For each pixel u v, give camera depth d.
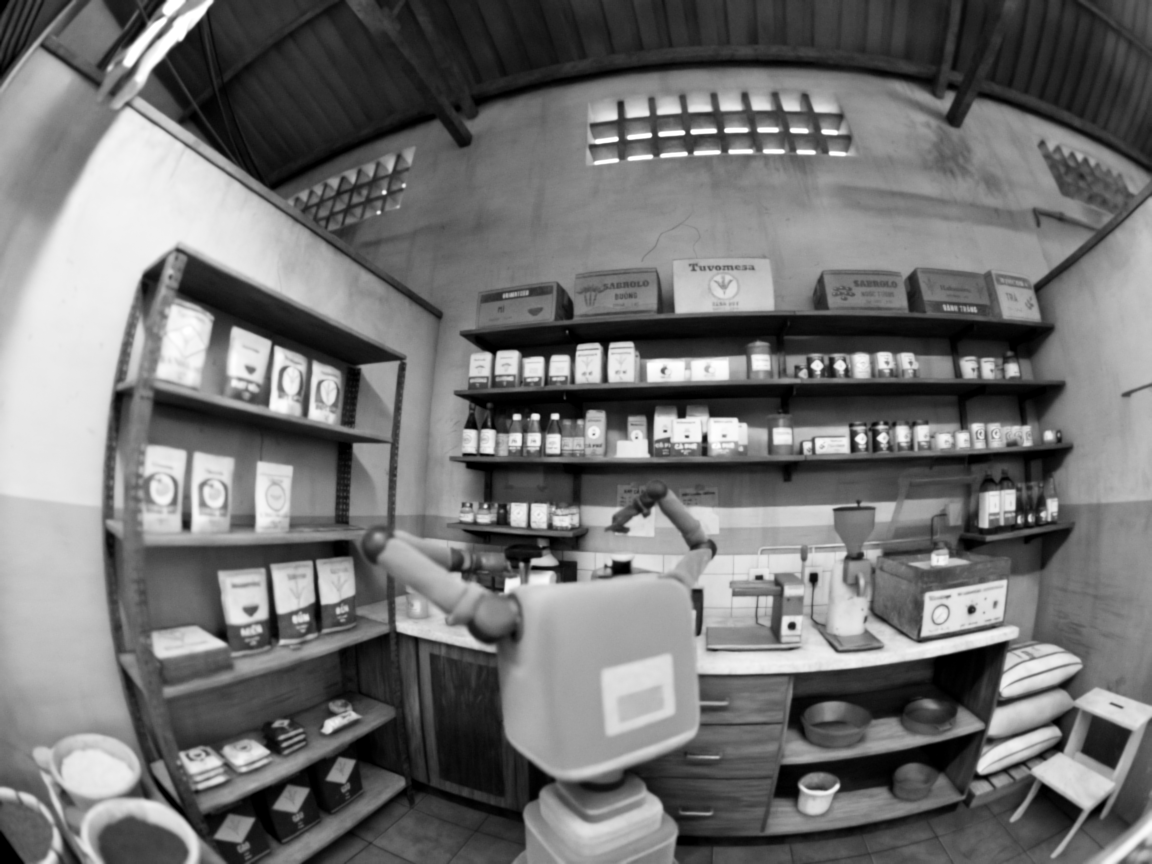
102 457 0.632
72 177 0.406
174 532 0.718
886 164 1.866
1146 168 1.128
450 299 2.335
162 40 0.364
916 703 1.215
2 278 0.268
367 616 1.505
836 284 1.614
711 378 1.713
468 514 1.871
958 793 0.879
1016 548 1.418
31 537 0.378
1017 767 0.837
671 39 2.116
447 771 1.337
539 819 0.878
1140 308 0.680
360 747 1.396
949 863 0.591
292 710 1.138
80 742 0.278
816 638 1.333
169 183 0.742
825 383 1.554
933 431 1.638
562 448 1.956
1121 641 0.646
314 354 1.451
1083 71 0.956
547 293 1.901
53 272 0.432
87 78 0.302
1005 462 1.506
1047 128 1.550
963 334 1.544
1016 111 1.640
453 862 0.978
